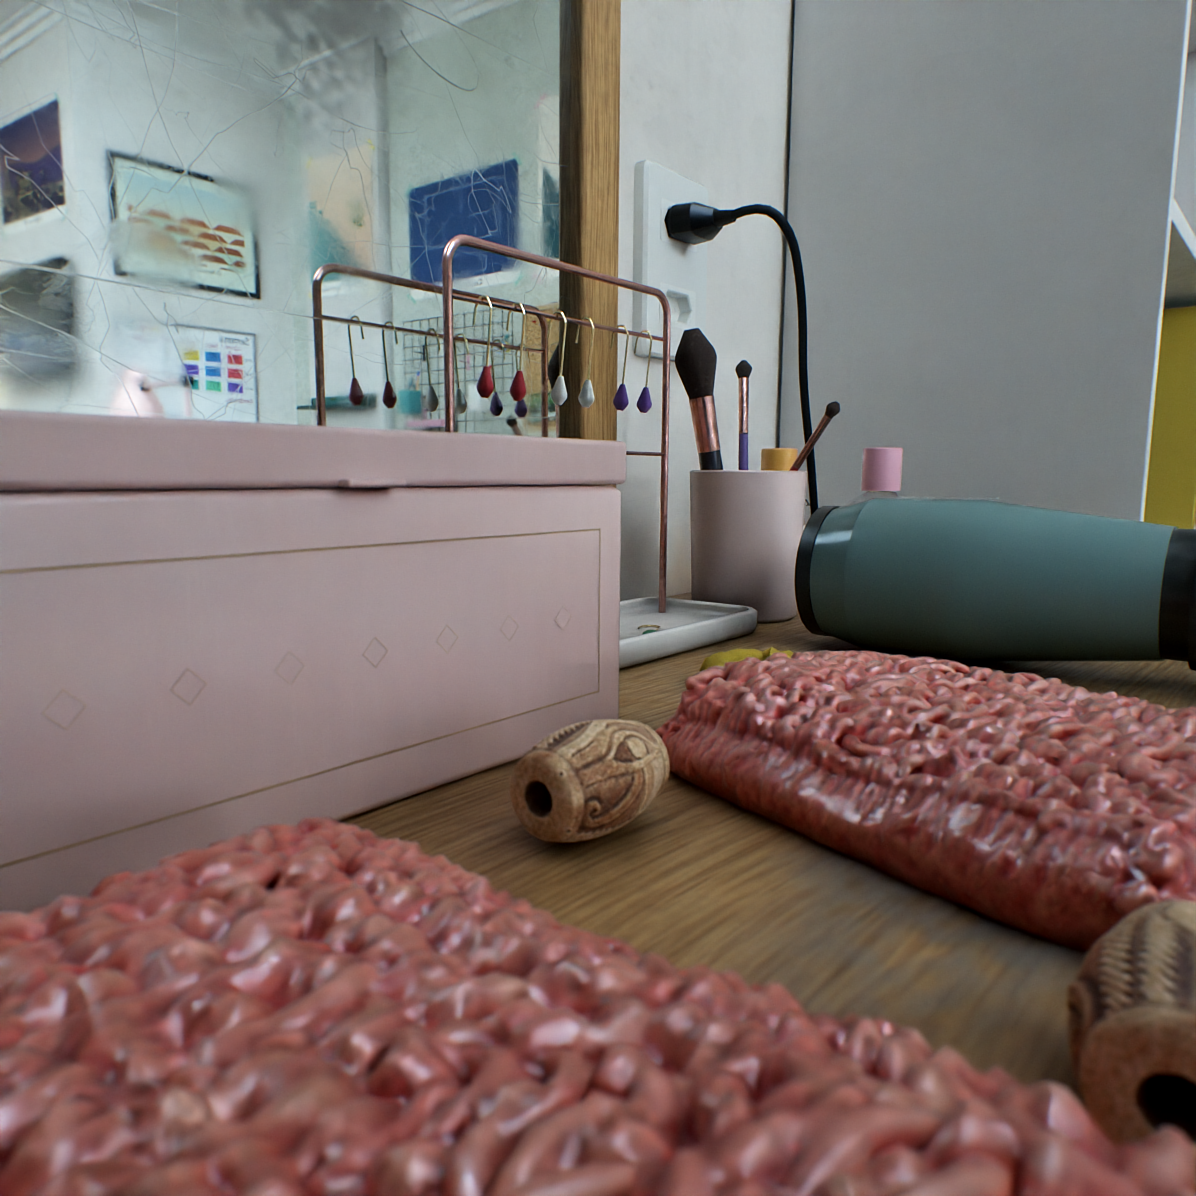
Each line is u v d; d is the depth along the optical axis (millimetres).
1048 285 649
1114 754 207
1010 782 196
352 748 236
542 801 220
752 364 750
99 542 182
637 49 596
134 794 192
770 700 256
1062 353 648
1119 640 386
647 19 601
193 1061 97
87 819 185
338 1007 107
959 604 412
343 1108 88
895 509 444
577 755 214
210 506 199
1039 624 398
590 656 310
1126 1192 77
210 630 202
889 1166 76
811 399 767
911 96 692
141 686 191
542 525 285
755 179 727
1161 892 165
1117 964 122
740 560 546
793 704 254
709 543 555
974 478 694
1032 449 667
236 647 207
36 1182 82
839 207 735
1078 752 205
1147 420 621
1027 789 193
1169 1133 87
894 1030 106
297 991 114
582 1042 100
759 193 733
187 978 112
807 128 744
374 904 133
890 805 210
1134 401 625
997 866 183
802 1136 81
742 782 244
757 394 762
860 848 212
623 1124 83
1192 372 913
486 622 269
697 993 111
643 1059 96
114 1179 79
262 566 211
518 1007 104
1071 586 388
